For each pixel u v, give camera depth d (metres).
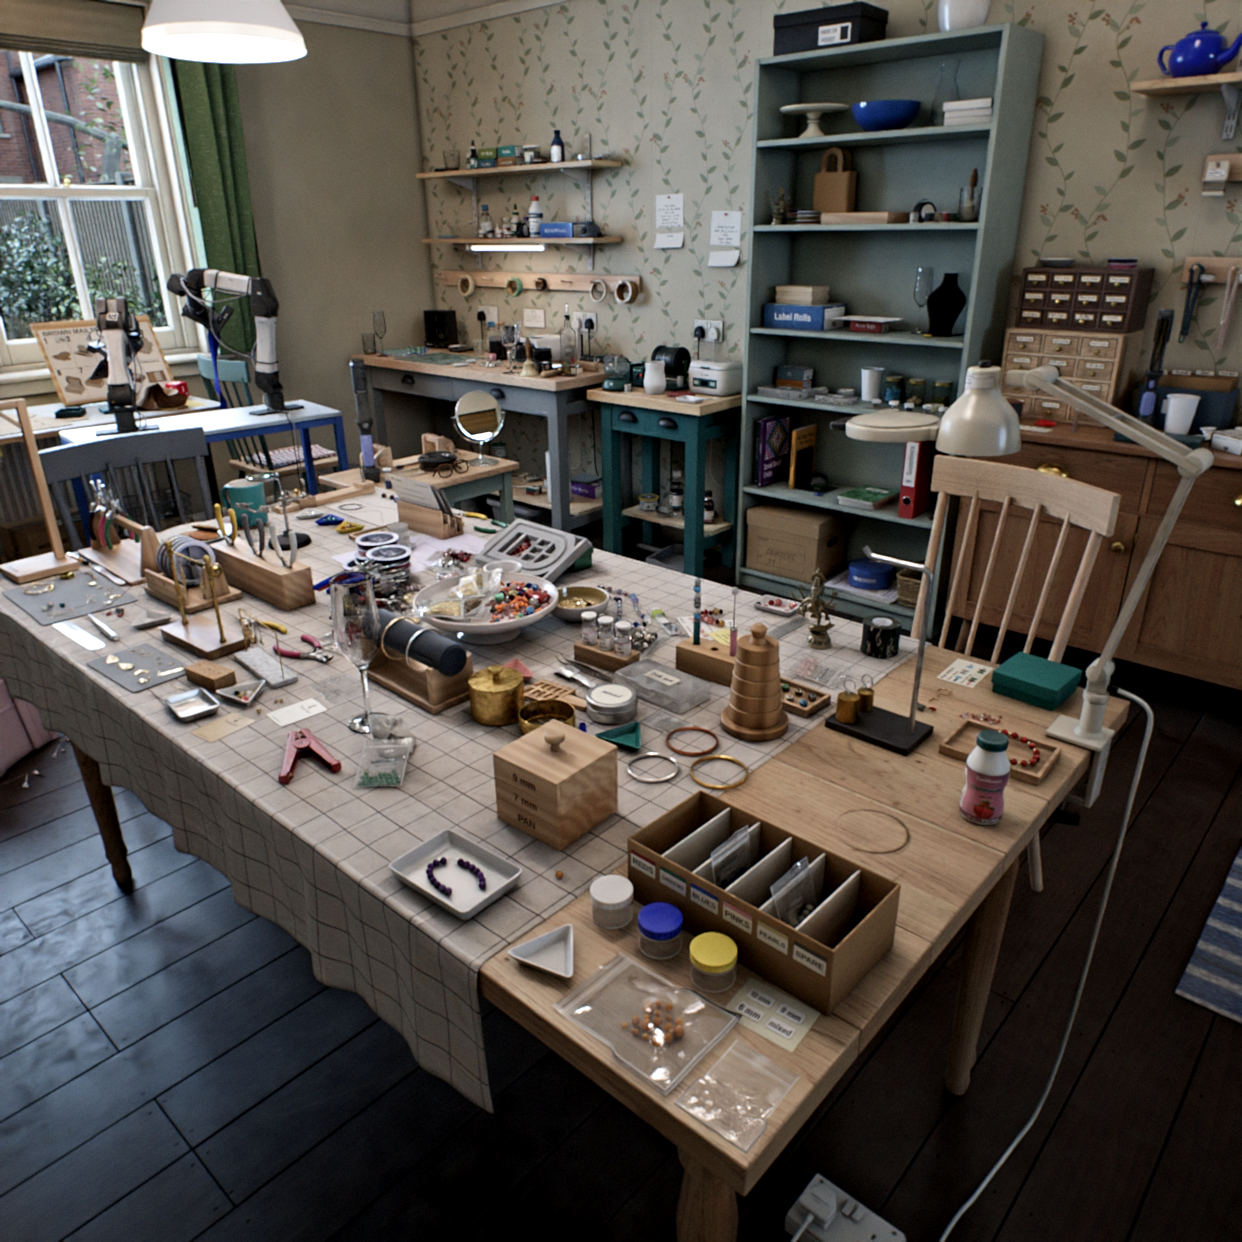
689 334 4.002
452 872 0.978
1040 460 2.778
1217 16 2.507
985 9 2.703
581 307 4.371
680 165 3.779
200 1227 1.391
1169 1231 1.364
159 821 2.361
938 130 2.798
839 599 3.564
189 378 4.210
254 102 4.112
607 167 3.988
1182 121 2.629
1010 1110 1.557
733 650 1.364
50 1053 1.693
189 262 4.099
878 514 3.323
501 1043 1.702
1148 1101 1.568
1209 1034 1.696
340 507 2.278
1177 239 2.722
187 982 1.851
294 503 2.274
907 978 0.846
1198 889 2.064
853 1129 1.529
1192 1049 1.665
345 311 4.697
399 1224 1.392
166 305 4.155
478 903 0.910
